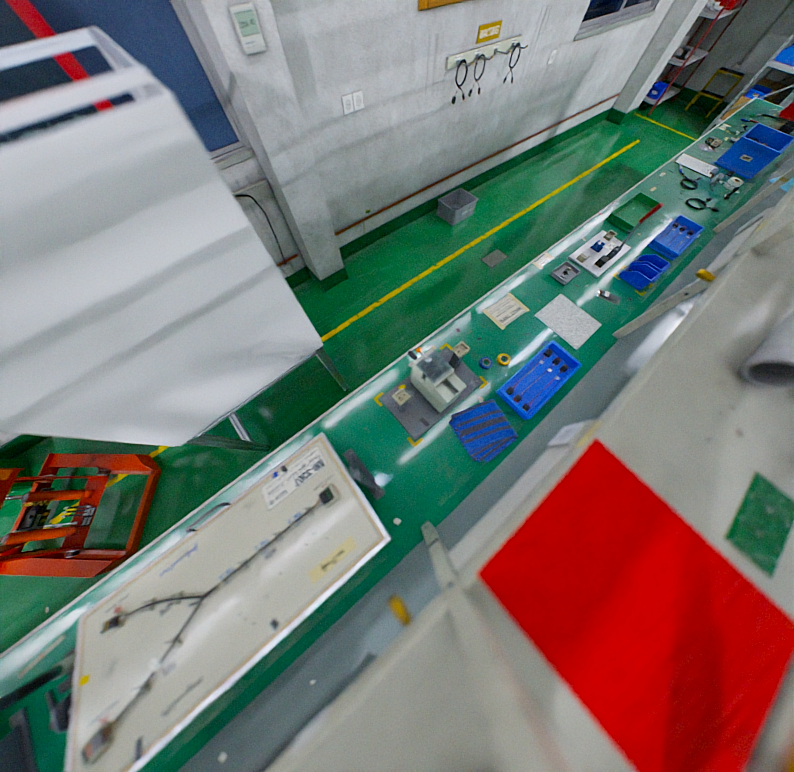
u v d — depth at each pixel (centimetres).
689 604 35.3
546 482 46.2
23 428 55.4
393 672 32.8
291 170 134.1
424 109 178.5
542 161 310.7
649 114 363.8
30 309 42.6
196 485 161.3
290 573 63.3
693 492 41.6
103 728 50.3
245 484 88.8
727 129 194.5
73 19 78.4
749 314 56.7
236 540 70.5
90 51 84.5
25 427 55.6
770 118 204.2
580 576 36.9
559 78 239.6
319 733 31.4
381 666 34.8
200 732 63.5
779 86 304.9
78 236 40.4
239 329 78.5
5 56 47.0
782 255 64.7
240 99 104.2
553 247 136.1
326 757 29.5
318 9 109.7
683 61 317.3
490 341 112.1
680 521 39.7
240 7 82.6
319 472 78.1
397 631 72.8
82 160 35.1
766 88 299.4
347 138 160.7
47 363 50.0
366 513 68.7
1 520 151.5
